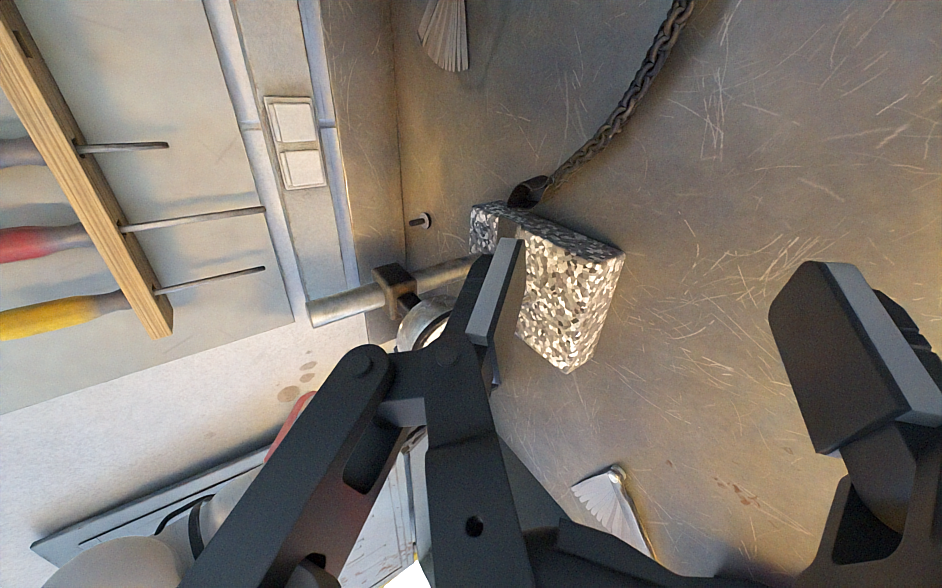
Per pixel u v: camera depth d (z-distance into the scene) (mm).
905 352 57
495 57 304
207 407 554
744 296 199
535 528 51
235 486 281
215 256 444
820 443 66
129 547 225
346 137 456
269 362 585
